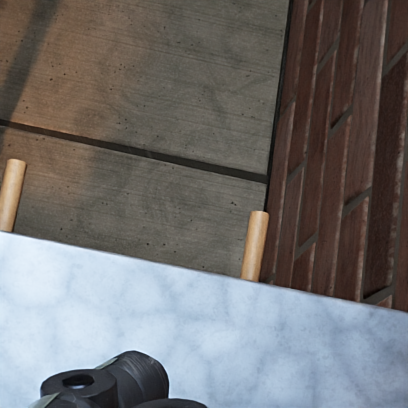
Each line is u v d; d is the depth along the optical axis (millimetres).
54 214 1341
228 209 1392
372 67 1086
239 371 434
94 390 271
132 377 284
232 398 430
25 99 1378
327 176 1159
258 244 517
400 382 447
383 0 1098
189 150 1405
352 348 447
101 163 1374
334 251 1084
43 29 1413
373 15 1119
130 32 1439
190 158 1403
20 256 430
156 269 440
